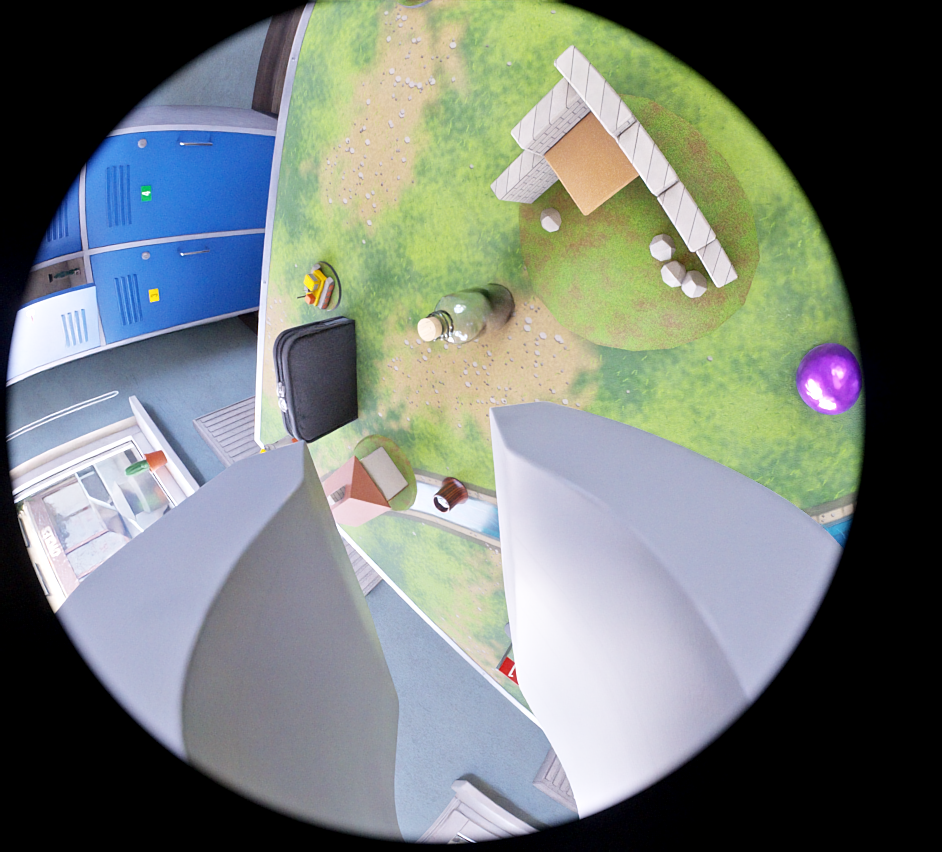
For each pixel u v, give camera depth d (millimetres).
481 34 239
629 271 249
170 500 1414
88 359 1618
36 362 1063
